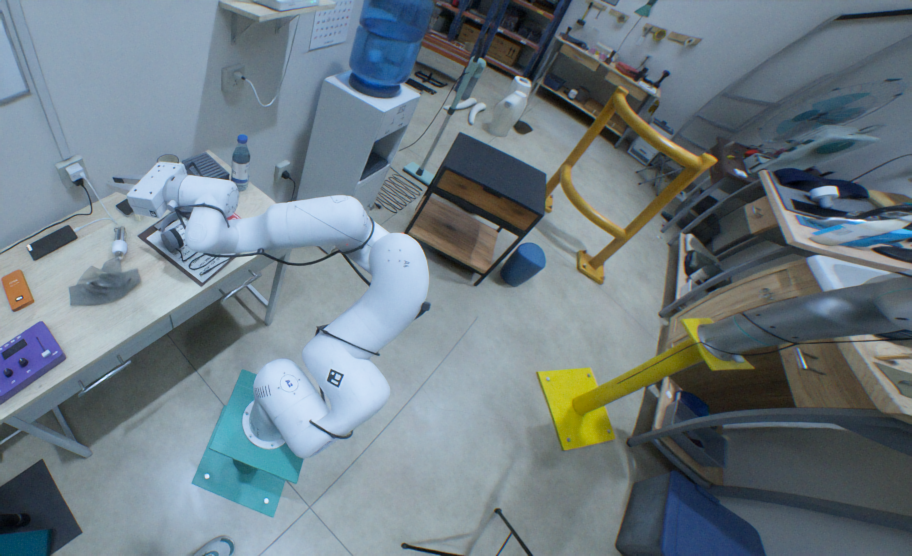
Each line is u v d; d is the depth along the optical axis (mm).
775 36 2261
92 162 1161
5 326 950
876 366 845
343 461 1458
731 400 1328
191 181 688
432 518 1319
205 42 1116
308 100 1687
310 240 598
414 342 1798
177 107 1233
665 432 1240
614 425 1516
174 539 1266
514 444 1491
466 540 1260
